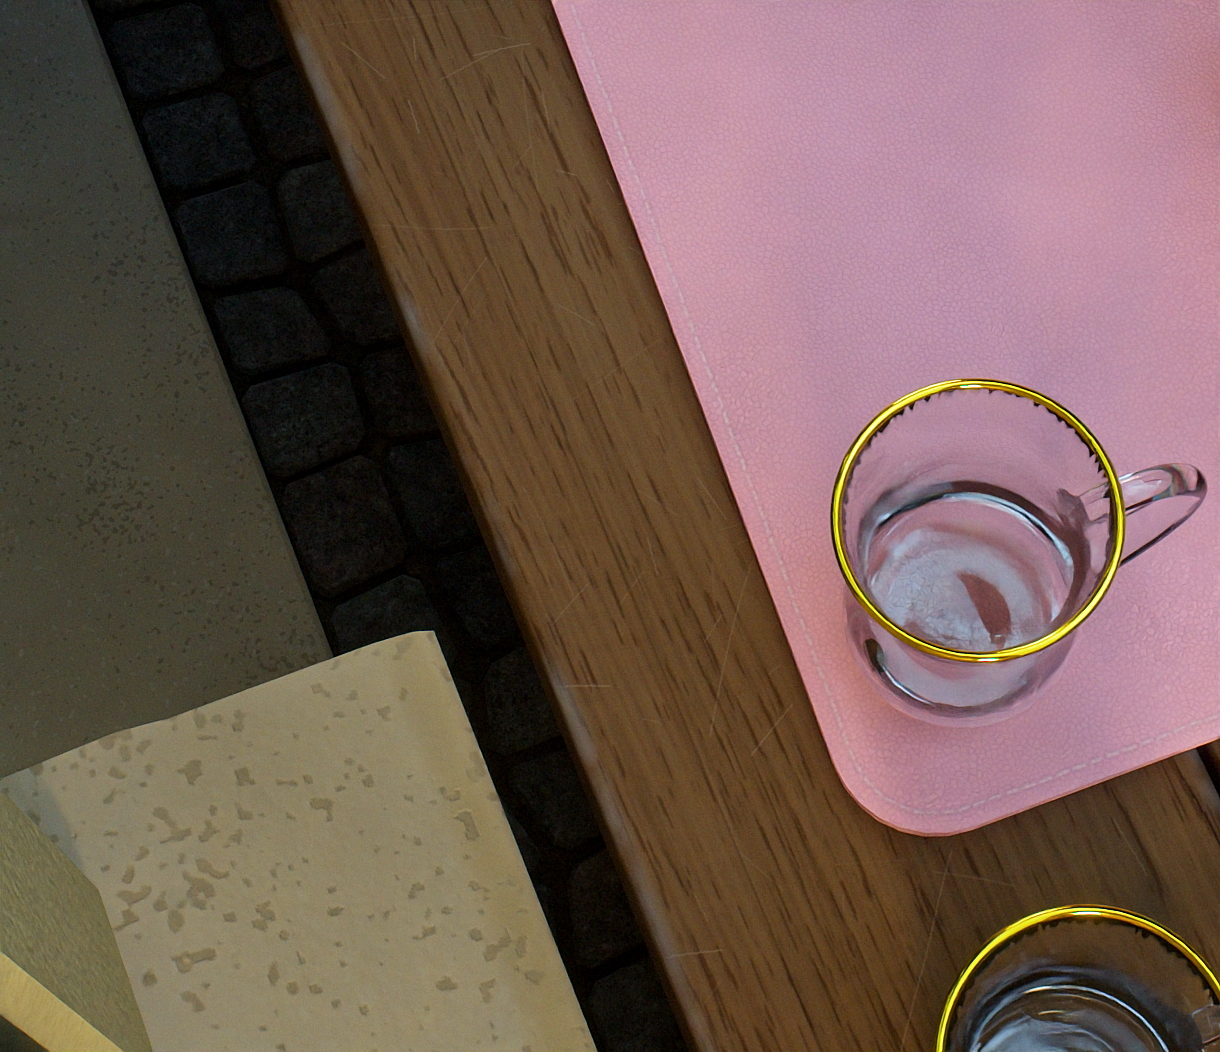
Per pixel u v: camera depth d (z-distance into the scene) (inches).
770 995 28.76
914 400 27.29
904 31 32.49
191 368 68.95
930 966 28.90
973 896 29.16
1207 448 30.77
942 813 29.28
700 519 30.53
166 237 70.16
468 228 31.68
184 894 25.16
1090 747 29.57
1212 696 29.79
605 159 32.02
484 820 25.92
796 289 31.32
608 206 31.82
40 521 67.48
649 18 32.47
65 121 71.21
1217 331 31.26
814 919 29.04
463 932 25.43
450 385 31.02
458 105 32.22
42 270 69.77
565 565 30.32
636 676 29.90
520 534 30.43
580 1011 25.51
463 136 32.08
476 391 31.00
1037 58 32.40
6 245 69.98
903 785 29.38
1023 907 29.13
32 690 66.03
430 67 32.38
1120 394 30.97
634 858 29.24
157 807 25.44
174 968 24.89
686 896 29.09
